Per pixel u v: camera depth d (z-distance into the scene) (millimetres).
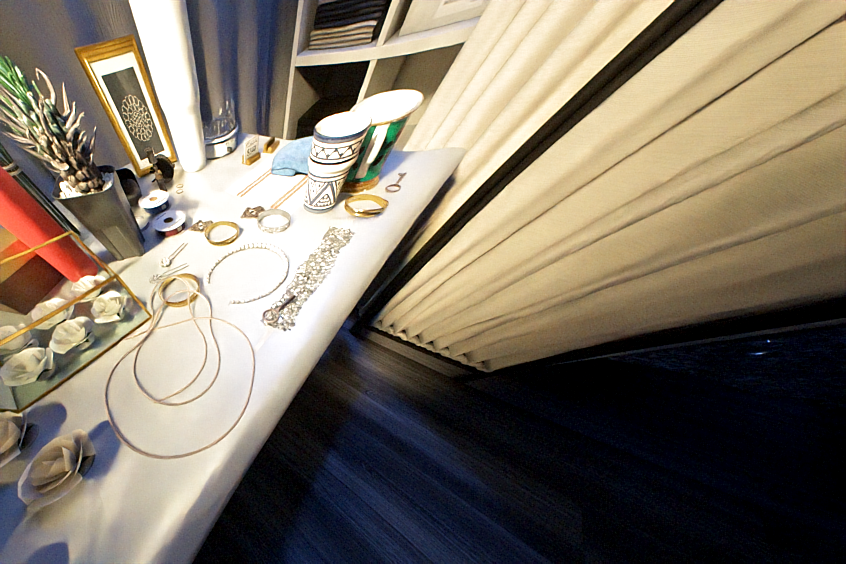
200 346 287
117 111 505
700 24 359
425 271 643
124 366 285
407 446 817
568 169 427
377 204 400
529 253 549
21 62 533
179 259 390
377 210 367
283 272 330
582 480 759
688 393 861
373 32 869
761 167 429
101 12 602
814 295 446
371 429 854
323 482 786
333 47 933
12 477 234
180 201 499
